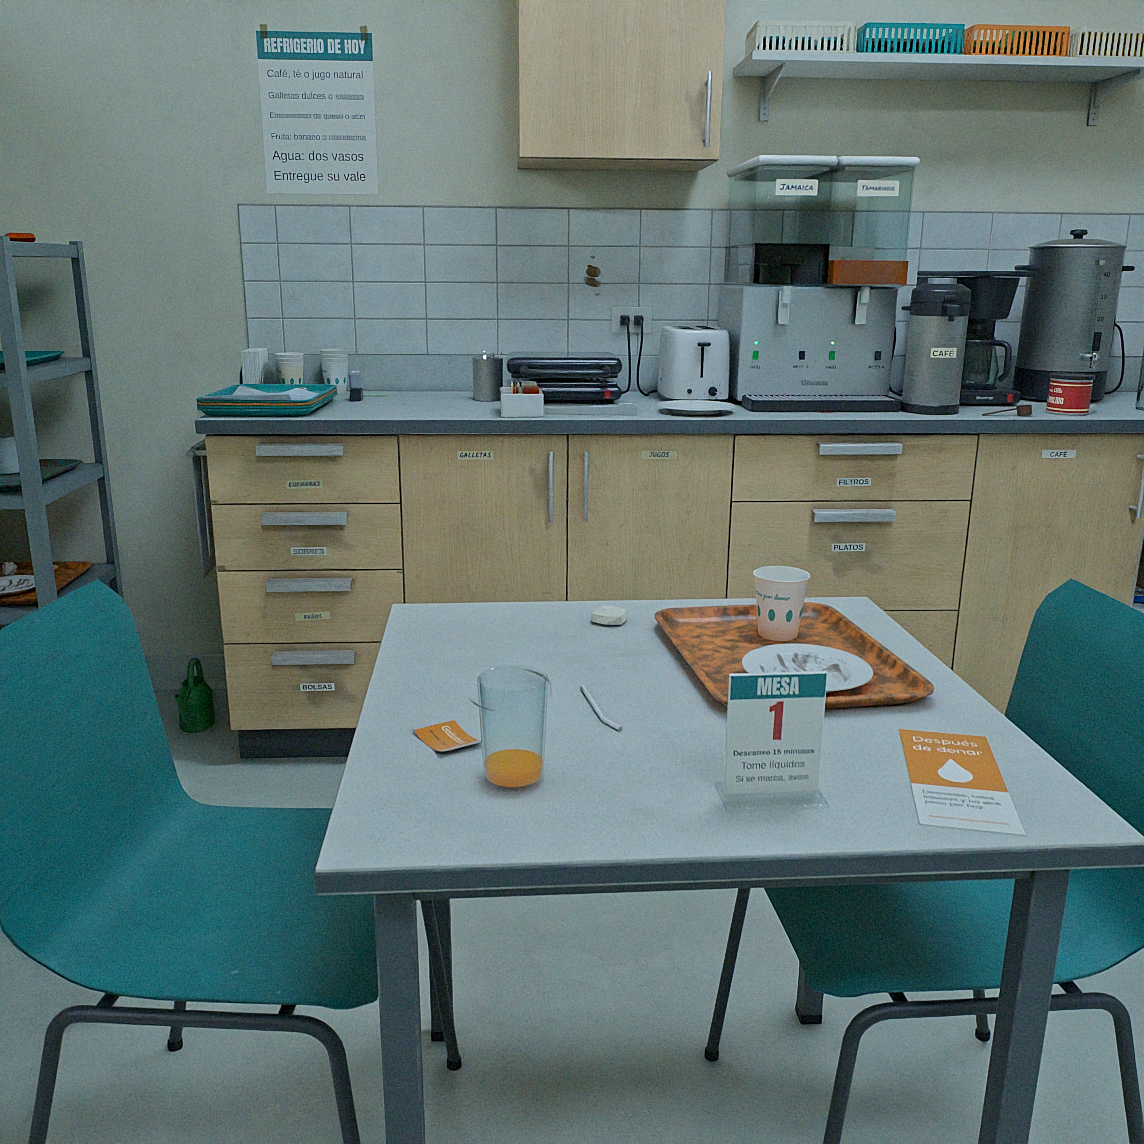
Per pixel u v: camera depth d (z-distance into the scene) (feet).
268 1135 5.105
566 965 6.369
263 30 8.994
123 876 4.528
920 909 4.437
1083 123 9.574
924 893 4.560
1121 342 9.727
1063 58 8.668
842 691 4.196
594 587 8.542
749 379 8.868
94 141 9.160
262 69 9.074
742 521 8.458
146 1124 5.165
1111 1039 5.786
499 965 6.365
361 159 9.316
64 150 9.166
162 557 10.209
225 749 9.195
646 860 3.021
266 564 8.339
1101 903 4.302
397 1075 3.326
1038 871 3.291
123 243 9.402
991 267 9.864
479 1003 6.034
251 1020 3.836
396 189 9.404
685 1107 5.294
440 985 5.367
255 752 9.016
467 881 2.990
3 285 7.811
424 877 2.976
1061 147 9.621
